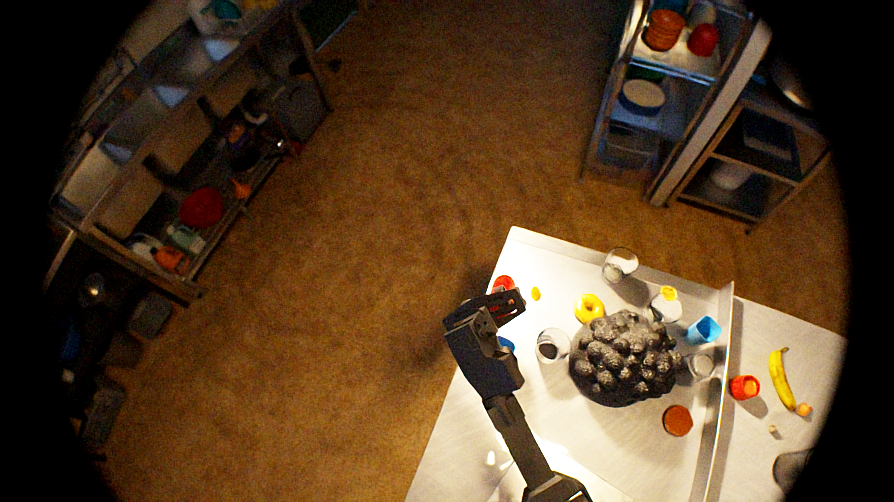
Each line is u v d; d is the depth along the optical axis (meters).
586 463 0.850
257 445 1.744
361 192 2.405
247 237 2.314
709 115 1.535
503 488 0.828
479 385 0.489
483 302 0.603
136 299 2.105
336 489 1.637
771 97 1.396
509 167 2.409
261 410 1.822
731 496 0.775
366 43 3.193
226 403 1.847
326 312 2.042
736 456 0.816
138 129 1.776
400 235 2.233
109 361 1.766
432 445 0.896
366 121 2.707
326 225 2.307
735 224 2.103
